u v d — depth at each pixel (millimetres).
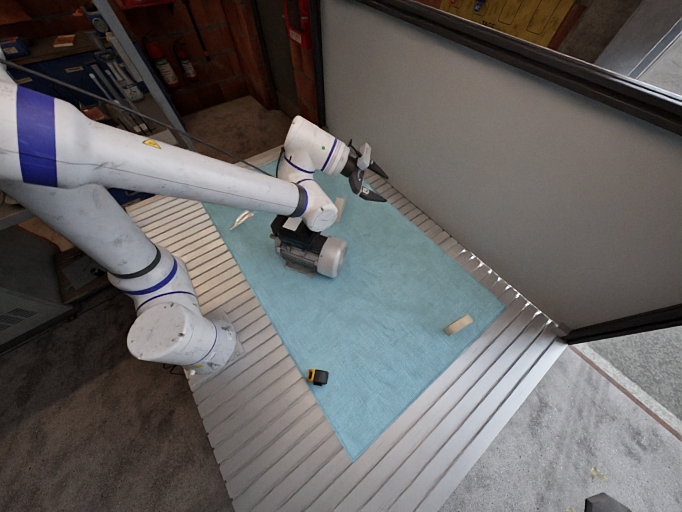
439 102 855
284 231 844
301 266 1025
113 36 1255
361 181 669
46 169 269
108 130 309
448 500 1225
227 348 821
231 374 827
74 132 273
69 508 1183
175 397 1435
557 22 762
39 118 252
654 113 472
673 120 460
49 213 411
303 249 910
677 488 1266
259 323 920
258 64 2657
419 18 736
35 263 1564
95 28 1941
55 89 1964
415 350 878
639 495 1249
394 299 980
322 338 894
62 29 2025
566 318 891
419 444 743
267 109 3080
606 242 672
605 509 1191
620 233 637
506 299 991
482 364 859
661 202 549
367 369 842
